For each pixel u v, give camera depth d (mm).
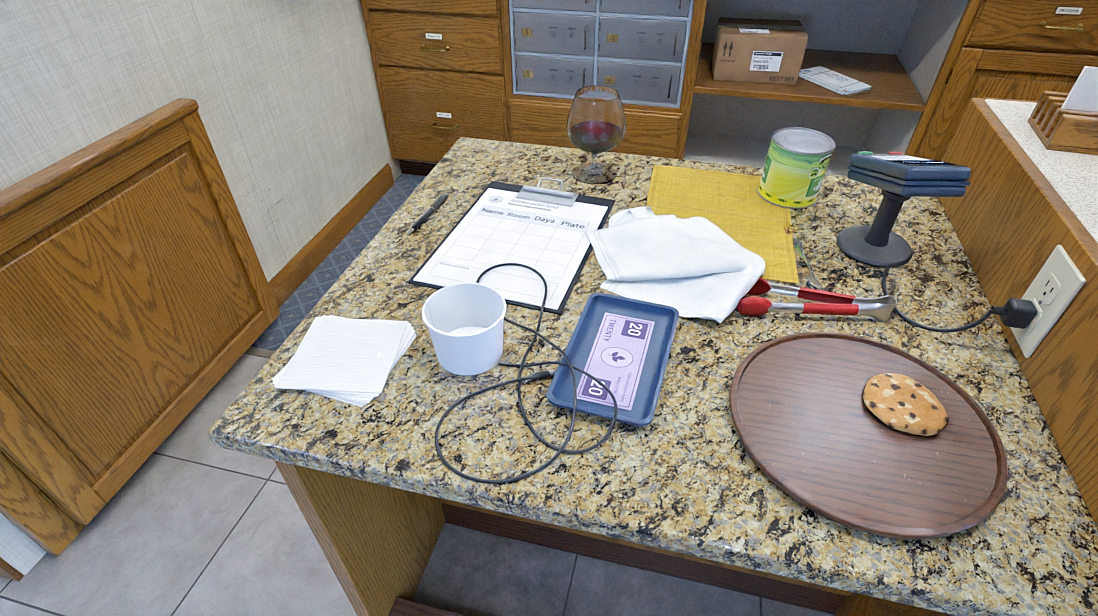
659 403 668
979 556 529
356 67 2236
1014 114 889
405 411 663
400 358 727
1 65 1106
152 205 1382
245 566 1314
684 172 1083
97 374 1313
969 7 1750
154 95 1427
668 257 849
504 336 755
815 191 971
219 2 1571
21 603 1257
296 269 2051
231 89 1658
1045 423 641
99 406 1330
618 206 996
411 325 773
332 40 2068
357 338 742
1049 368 649
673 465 606
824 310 761
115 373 1357
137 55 1368
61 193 1172
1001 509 564
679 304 792
